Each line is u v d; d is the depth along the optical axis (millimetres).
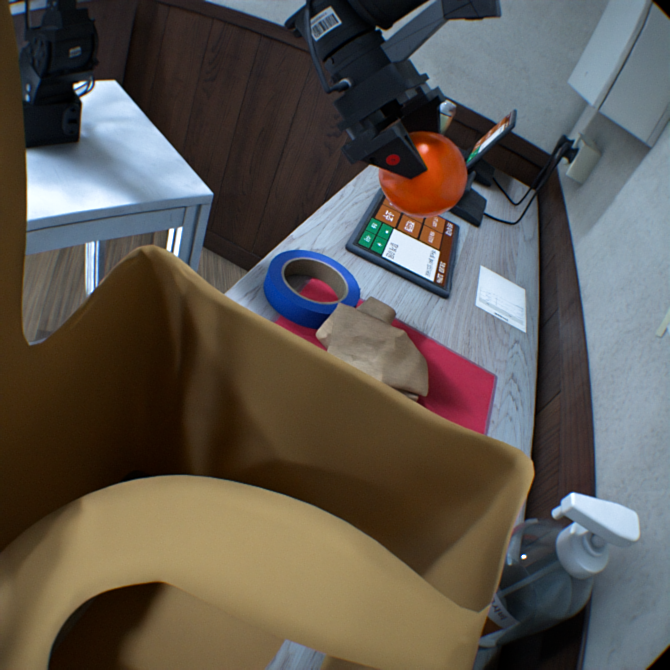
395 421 207
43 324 1398
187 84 1558
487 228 911
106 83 821
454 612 139
